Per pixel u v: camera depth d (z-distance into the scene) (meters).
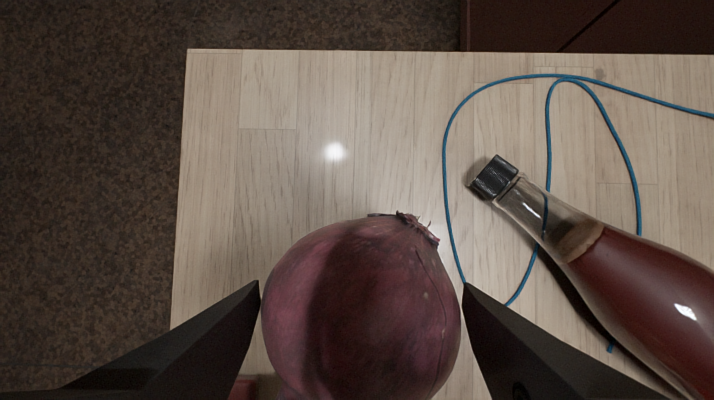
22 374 0.976
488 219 0.238
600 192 0.237
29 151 1.020
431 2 1.016
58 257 0.996
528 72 0.244
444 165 0.239
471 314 0.112
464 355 0.233
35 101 1.030
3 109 1.031
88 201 1.005
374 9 1.020
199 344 0.085
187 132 0.248
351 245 0.108
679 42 0.433
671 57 0.242
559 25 0.430
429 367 0.101
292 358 0.100
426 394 0.105
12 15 1.050
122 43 1.034
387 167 0.243
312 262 0.106
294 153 0.245
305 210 0.242
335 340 0.094
